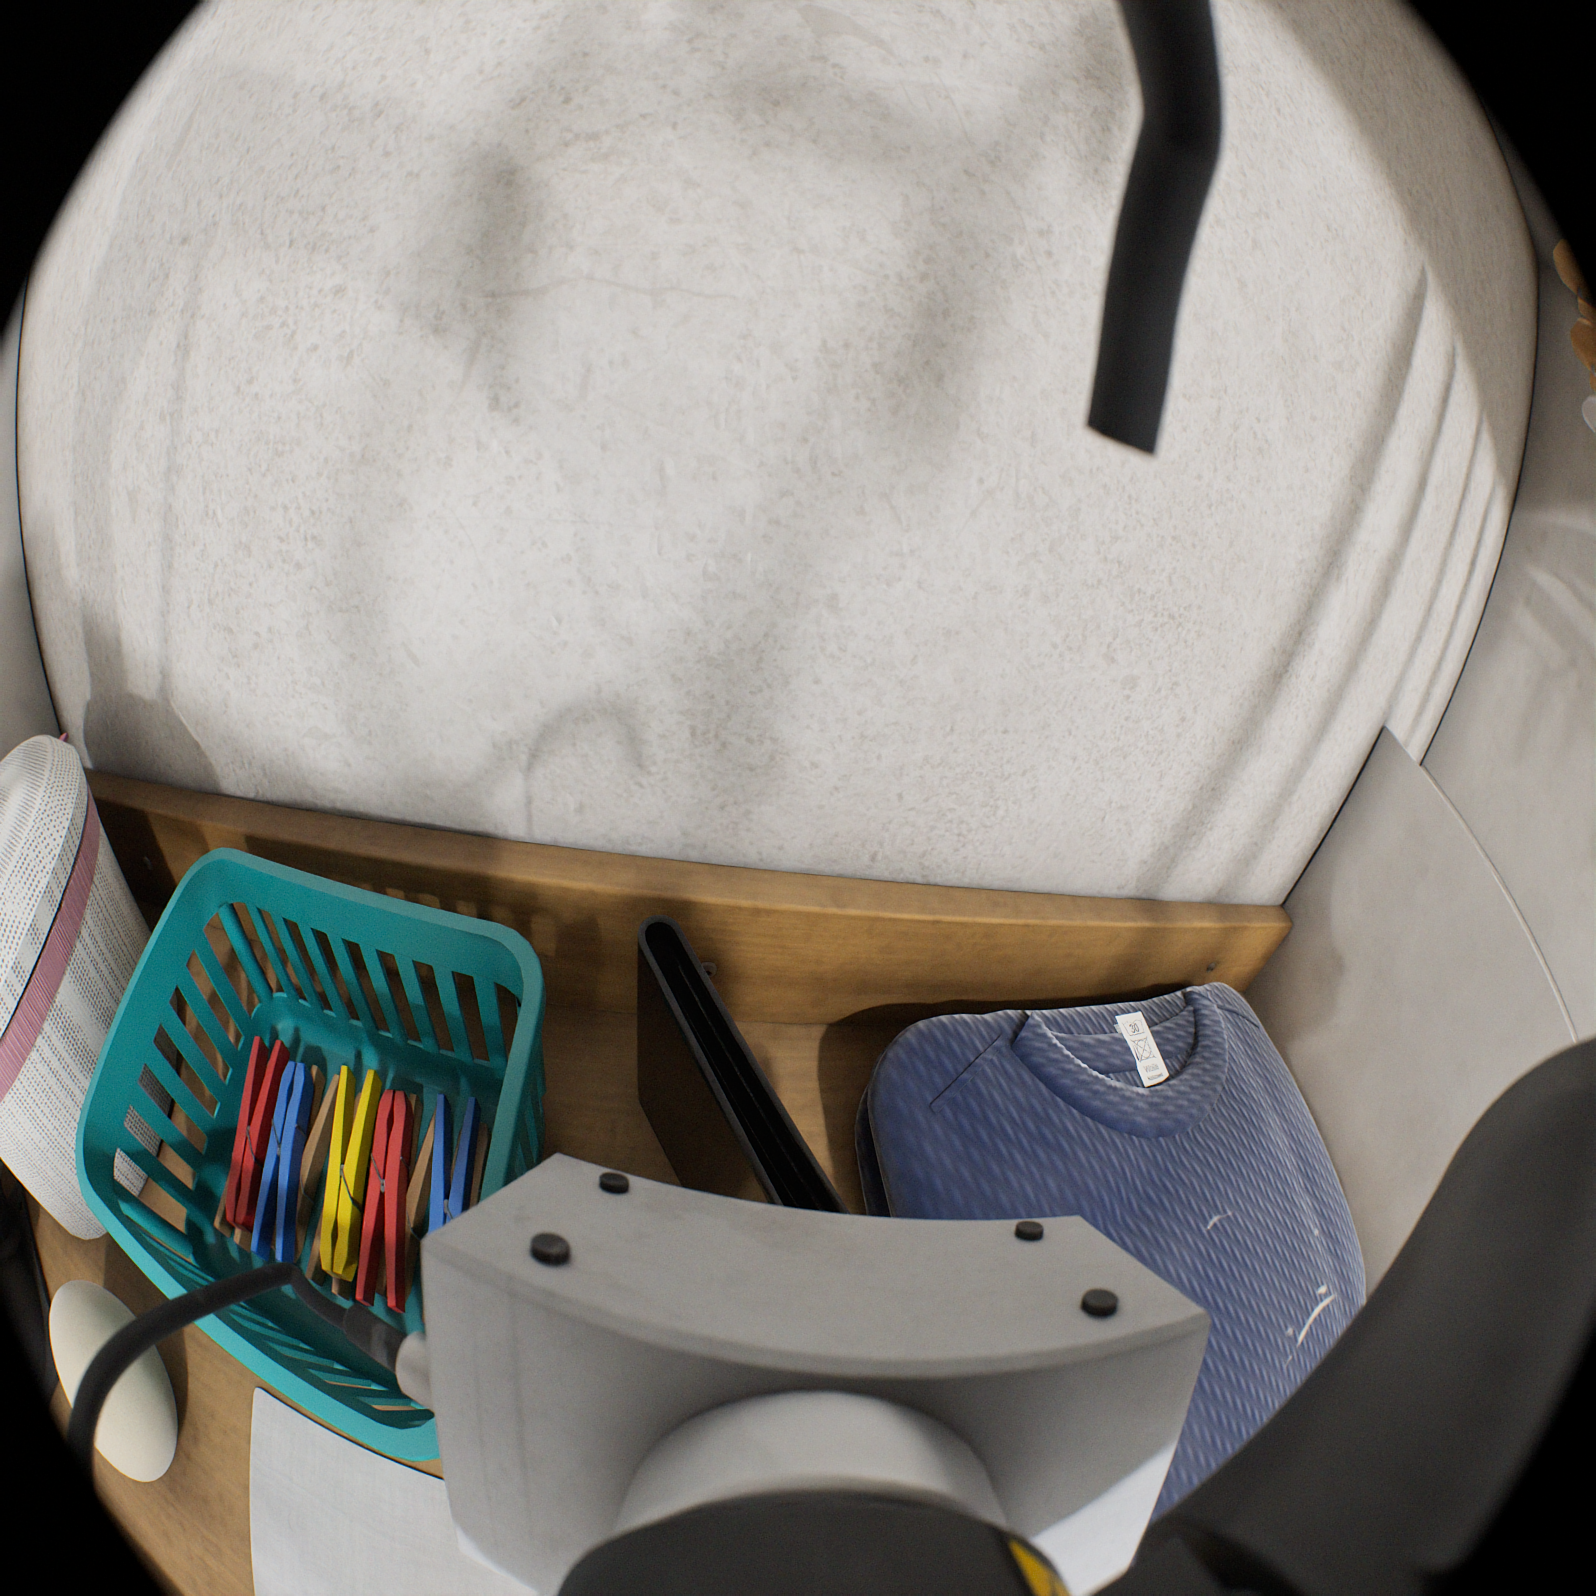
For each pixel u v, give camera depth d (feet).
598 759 0.652
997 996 0.937
